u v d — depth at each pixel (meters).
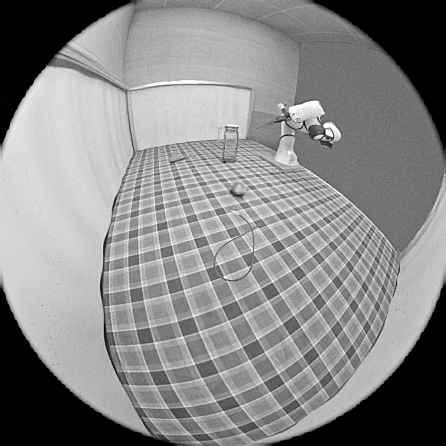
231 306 0.294
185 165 0.855
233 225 0.492
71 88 0.104
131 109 0.850
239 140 1.471
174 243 0.420
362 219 0.569
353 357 0.121
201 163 0.884
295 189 0.716
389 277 0.278
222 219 0.511
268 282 0.342
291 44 0.816
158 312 0.264
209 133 1.379
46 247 0.112
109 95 0.405
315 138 0.569
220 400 0.112
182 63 0.864
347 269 0.352
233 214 0.534
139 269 0.341
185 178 0.724
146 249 0.393
